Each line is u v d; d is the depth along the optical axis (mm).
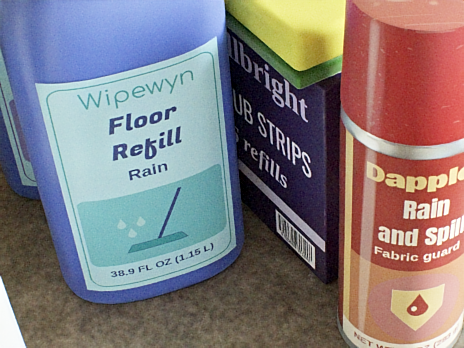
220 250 534
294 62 440
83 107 441
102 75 432
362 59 384
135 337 522
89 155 460
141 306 538
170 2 423
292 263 553
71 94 435
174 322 528
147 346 517
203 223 513
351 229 450
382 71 378
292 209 533
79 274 521
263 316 527
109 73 433
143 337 522
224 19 456
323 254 524
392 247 438
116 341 521
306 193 510
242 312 530
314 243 528
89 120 446
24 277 559
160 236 506
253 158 549
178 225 506
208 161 489
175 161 478
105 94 439
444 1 372
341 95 415
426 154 399
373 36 372
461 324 507
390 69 376
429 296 459
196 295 541
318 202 502
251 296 538
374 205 426
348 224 452
